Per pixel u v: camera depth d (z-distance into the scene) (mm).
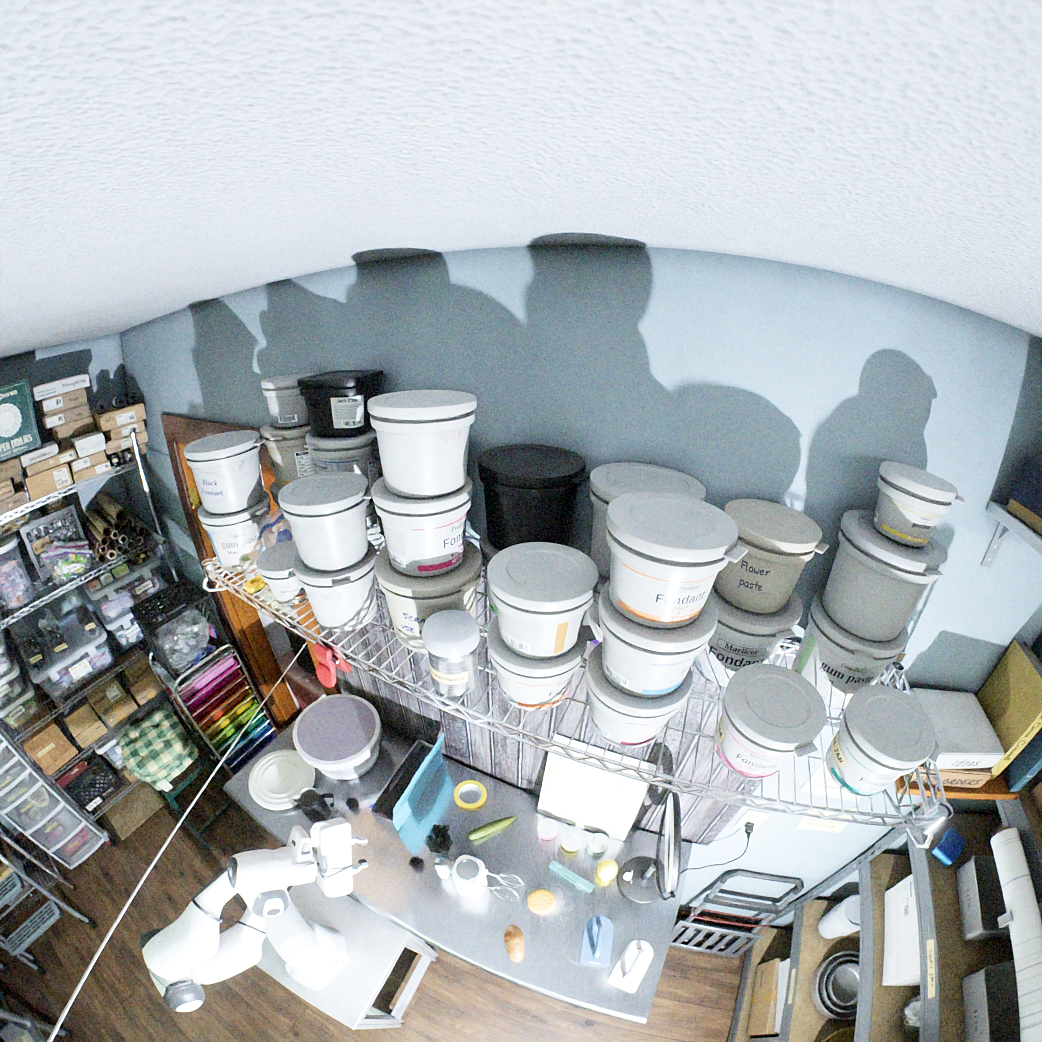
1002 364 390
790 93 125
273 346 958
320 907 879
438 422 504
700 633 412
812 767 793
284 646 2214
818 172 202
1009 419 411
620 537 393
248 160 208
